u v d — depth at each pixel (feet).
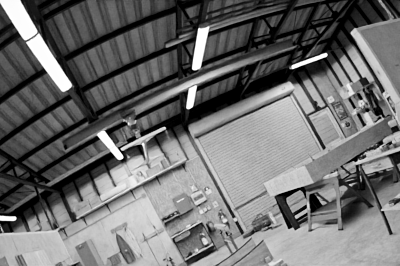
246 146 28.268
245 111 27.677
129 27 13.458
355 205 15.862
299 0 14.374
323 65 30.965
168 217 25.598
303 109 29.909
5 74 11.076
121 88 18.499
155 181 26.552
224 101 28.503
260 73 27.699
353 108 29.781
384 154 7.985
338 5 21.727
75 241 24.612
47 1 8.815
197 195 26.799
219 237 27.009
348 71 27.896
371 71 24.674
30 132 16.272
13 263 11.289
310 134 29.601
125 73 17.463
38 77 12.394
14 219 21.851
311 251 12.787
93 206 24.399
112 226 25.416
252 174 28.064
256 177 28.106
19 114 14.290
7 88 11.745
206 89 25.305
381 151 8.300
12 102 13.139
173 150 27.464
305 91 30.265
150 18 13.707
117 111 16.206
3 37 8.898
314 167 14.512
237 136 28.203
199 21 12.073
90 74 15.500
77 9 10.546
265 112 29.031
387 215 11.405
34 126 16.381
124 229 25.338
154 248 25.880
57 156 21.027
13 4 5.000
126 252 25.140
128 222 25.721
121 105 20.772
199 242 26.647
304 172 14.735
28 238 14.224
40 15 8.889
